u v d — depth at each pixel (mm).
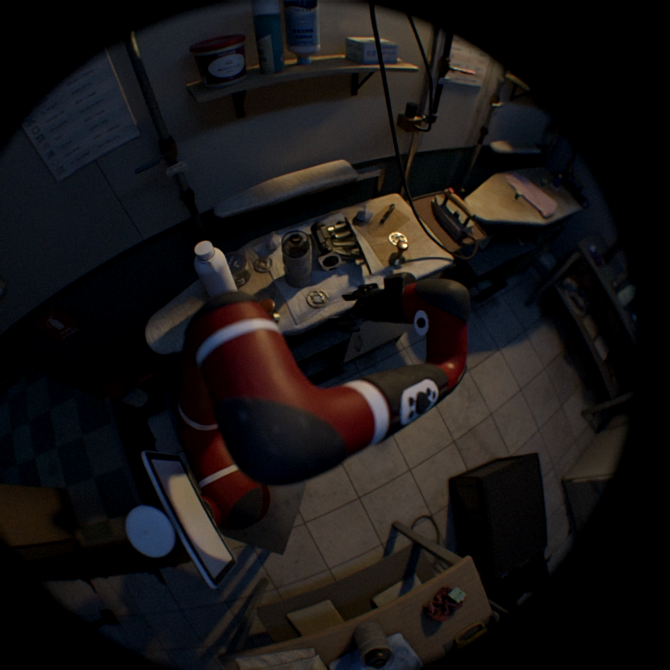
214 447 613
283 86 689
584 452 1405
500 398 1693
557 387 1667
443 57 598
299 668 535
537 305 1917
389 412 365
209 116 699
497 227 1377
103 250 941
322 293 986
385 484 1578
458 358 515
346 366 1848
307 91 729
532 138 1194
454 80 765
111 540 1485
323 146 967
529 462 1151
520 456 1270
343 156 1043
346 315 716
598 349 1352
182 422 600
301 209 1236
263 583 1308
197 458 609
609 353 1343
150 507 369
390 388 381
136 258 1061
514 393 1693
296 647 590
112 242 935
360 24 517
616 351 1340
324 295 978
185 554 1472
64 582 1313
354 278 1001
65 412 1827
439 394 450
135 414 1792
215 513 554
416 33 410
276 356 320
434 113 843
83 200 728
